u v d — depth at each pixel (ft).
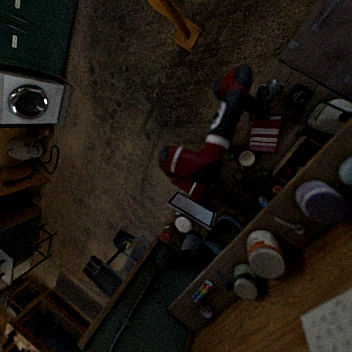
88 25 7.295
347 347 1.457
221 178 4.351
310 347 1.697
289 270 2.554
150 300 4.026
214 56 6.186
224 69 6.205
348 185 2.056
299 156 3.648
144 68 7.081
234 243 2.917
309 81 3.273
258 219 2.667
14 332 11.962
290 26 5.331
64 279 13.795
